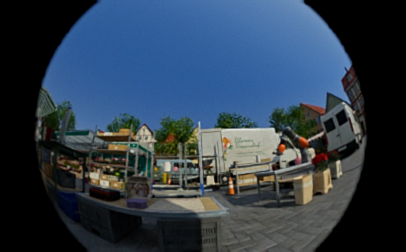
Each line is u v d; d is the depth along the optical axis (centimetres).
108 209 58.1
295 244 33.0
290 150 570.5
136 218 91.0
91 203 56.2
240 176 311.8
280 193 186.8
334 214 31.2
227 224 101.2
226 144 553.3
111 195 71.0
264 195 205.7
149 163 861.7
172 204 85.7
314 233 30.7
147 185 93.1
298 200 101.1
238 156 534.3
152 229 88.4
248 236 67.9
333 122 330.3
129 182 88.3
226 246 59.4
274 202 143.2
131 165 839.6
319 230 29.4
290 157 554.2
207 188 467.1
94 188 68.7
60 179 66.8
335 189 75.0
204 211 66.3
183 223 58.2
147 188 91.3
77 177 354.0
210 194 312.4
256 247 49.0
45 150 126.6
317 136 766.3
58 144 68.3
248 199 200.5
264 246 47.1
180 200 102.3
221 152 515.3
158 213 62.2
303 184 100.0
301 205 93.4
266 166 521.8
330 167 134.7
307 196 94.3
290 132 174.2
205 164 500.8
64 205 42.4
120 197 91.4
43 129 70.5
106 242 40.0
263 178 310.6
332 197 62.5
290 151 568.1
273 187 262.7
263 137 580.8
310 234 33.4
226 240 68.2
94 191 66.5
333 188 82.7
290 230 54.1
